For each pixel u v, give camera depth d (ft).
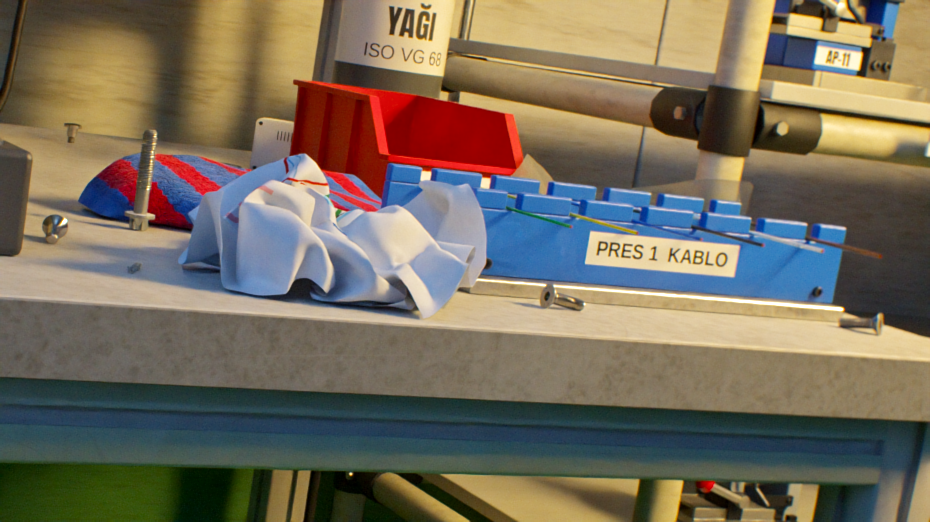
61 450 2.206
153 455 2.260
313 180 2.499
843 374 2.619
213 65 5.304
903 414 2.684
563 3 5.765
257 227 2.329
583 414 2.528
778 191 6.288
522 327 2.399
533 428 2.519
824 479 2.742
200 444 2.284
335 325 2.249
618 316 2.645
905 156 3.826
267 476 4.877
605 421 2.546
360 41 4.204
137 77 5.213
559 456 2.525
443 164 3.498
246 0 5.306
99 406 2.215
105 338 2.122
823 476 2.740
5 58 5.039
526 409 2.485
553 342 2.393
